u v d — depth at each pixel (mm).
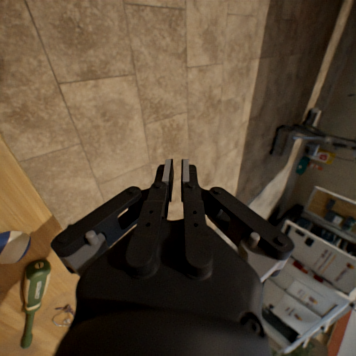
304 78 2623
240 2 1306
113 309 70
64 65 811
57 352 51
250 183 2947
